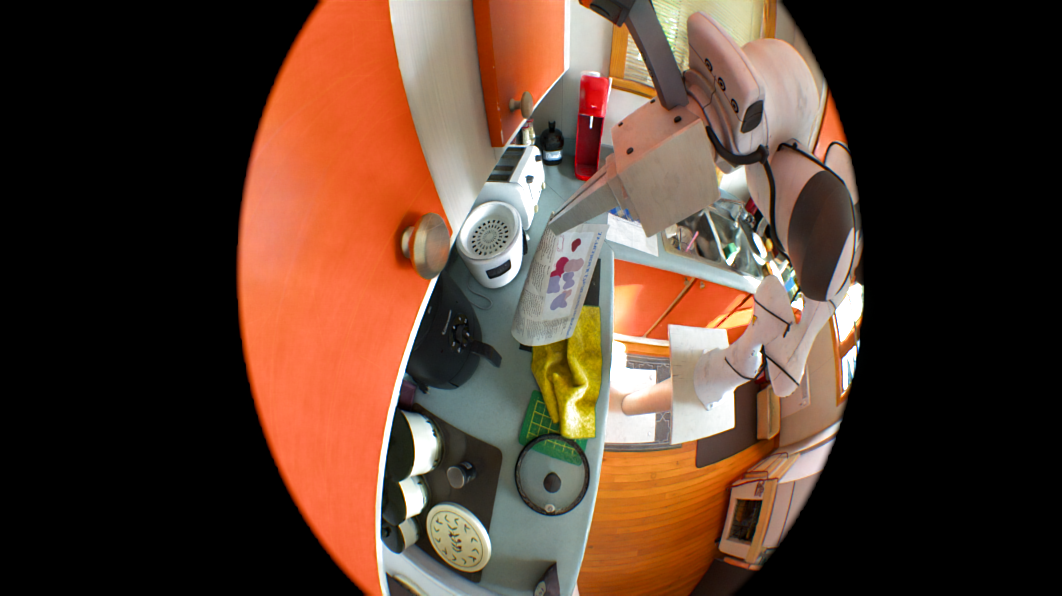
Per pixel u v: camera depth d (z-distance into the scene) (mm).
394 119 59
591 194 179
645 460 939
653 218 135
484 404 460
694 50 65
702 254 868
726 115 74
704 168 96
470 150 162
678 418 428
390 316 78
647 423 1054
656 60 91
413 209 88
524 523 301
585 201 187
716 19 257
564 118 919
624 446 1006
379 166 58
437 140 114
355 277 54
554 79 384
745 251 779
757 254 717
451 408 446
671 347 541
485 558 215
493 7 94
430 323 300
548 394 448
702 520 542
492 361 441
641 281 852
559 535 283
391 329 79
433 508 270
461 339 356
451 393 467
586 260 295
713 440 879
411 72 68
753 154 75
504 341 550
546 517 312
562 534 284
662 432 1014
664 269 699
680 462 875
